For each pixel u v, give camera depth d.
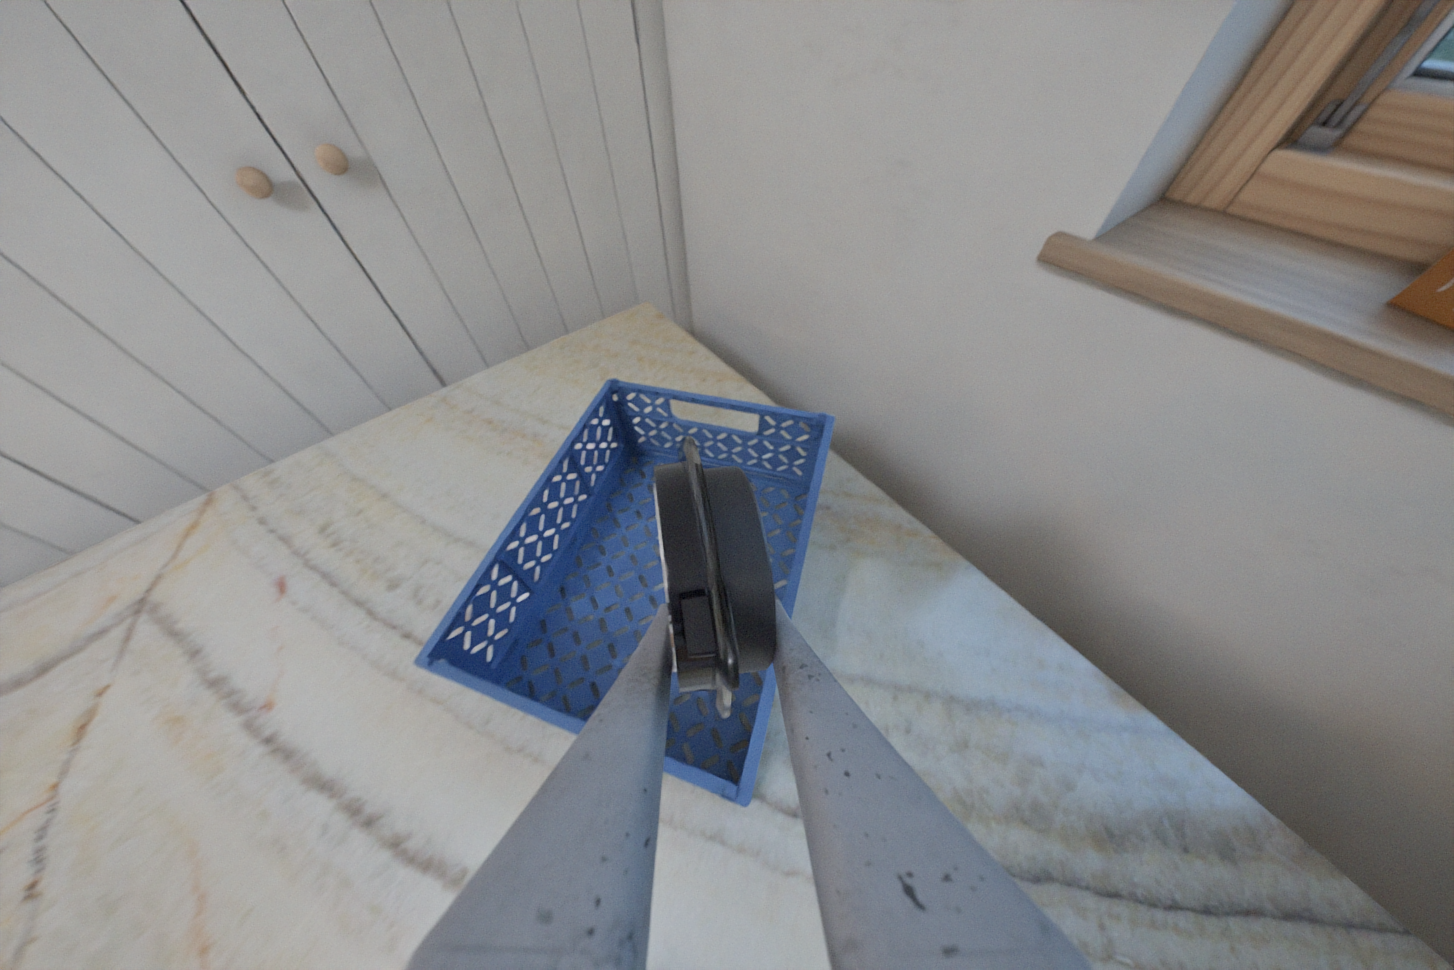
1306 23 0.305
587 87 0.648
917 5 0.391
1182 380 0.375
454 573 0.493
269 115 0.486
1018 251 0.429
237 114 0.472
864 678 0.389
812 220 0.619
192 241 0.513
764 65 0.552
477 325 0.780
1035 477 0.539
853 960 0.056
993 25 0.356
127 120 0.429
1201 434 0.382
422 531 0.534
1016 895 0.060
